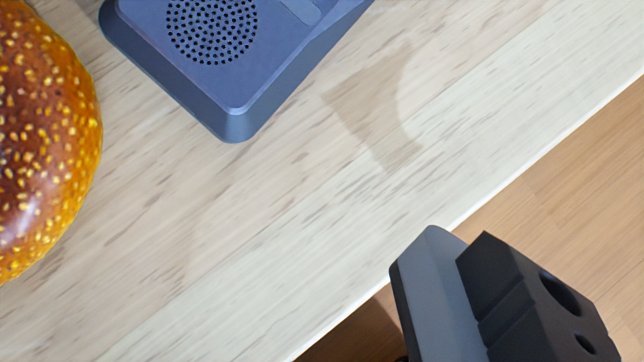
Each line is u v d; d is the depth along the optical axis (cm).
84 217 28.6
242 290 29.6
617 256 125.8
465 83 32.0
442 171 31.5
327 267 30.3
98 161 27.6
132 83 29.3
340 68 30.9
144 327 28.8
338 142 30.7
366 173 30.9
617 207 126.3
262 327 29.7
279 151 30.2
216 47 27.8
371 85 31.2
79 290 28.4
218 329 29.3
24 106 25.6
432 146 31.5
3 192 25.3
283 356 29.8
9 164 25.4
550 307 10.0
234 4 28.0
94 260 28.6
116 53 29.2
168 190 29.3
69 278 28.4
